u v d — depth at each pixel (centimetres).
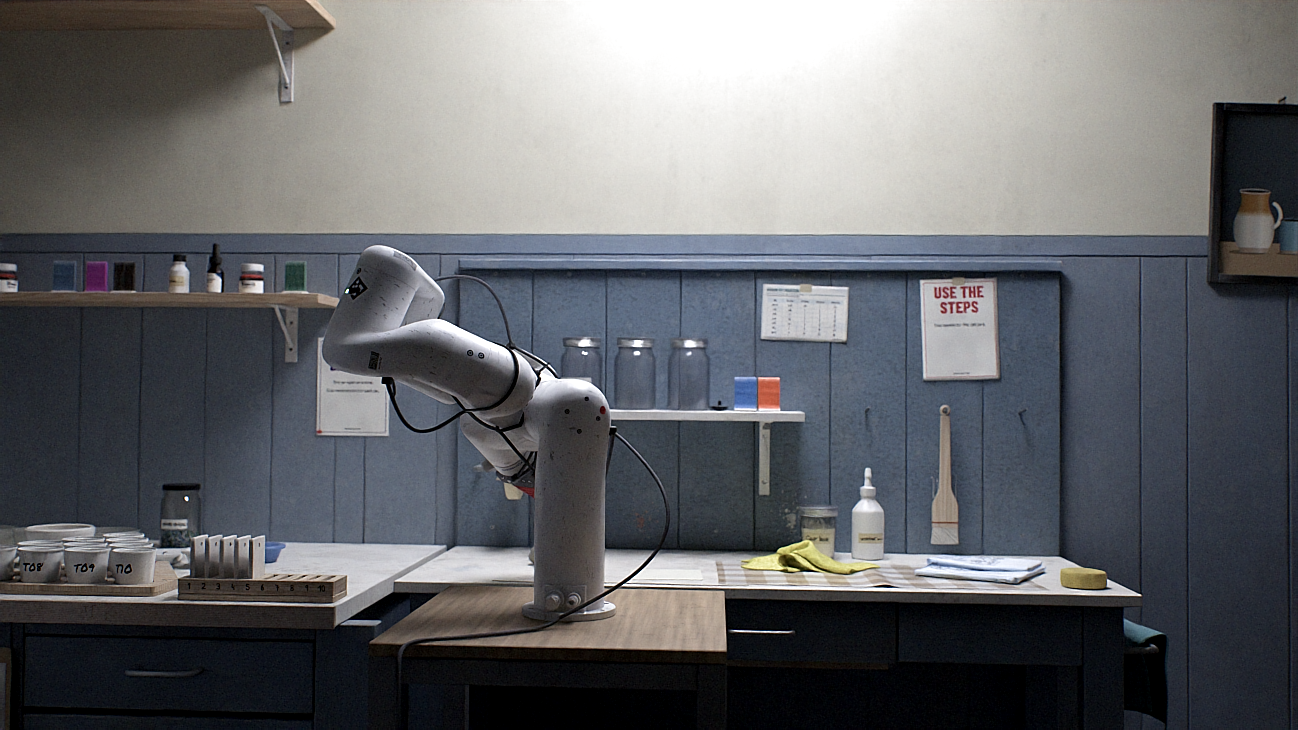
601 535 167.5
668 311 252.8
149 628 186.2
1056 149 250.9
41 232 263.2
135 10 249.7
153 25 259.8
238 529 258.6
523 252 256.8
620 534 251.9
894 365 249.7
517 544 253.1
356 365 159.6
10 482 261.8
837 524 249.4
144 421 260.5
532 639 150.6
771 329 251.1
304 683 184.5
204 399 259.9
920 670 249.2
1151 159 249.7
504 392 162.7
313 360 258.7
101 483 260.6
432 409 256.9
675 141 255.6
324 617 181.0
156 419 260.4
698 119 255.5
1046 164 250.9
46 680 186.9
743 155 254.7
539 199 256.9
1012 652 202.7
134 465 260.3
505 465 196.7
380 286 162.6
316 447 258.1
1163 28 250.4
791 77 254.6
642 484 252.0
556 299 254.3
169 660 185.9
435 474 256.5
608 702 252.8
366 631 184.2
